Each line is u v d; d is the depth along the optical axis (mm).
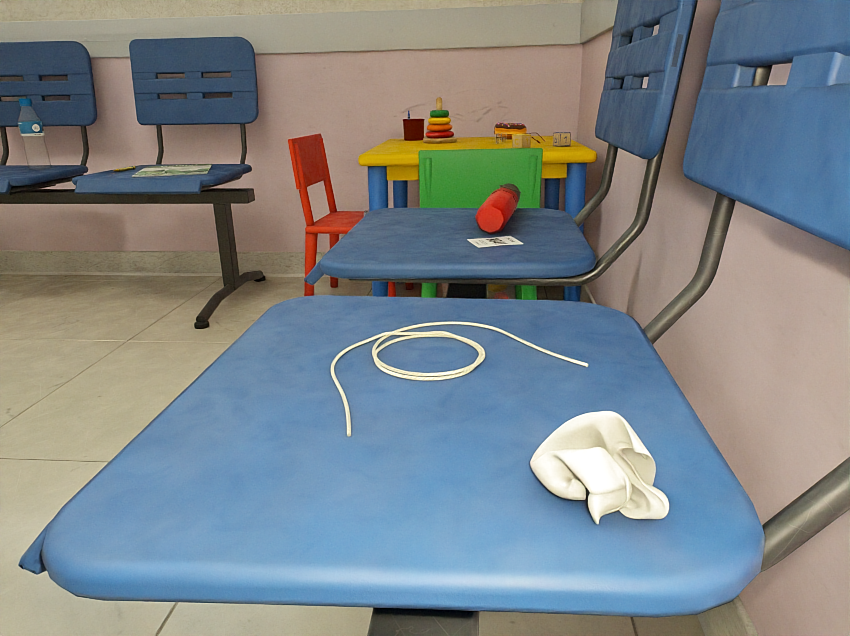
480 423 431
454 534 324
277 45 2151
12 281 2429
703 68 878
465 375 505
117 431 1314
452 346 563
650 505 325
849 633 512
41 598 881
